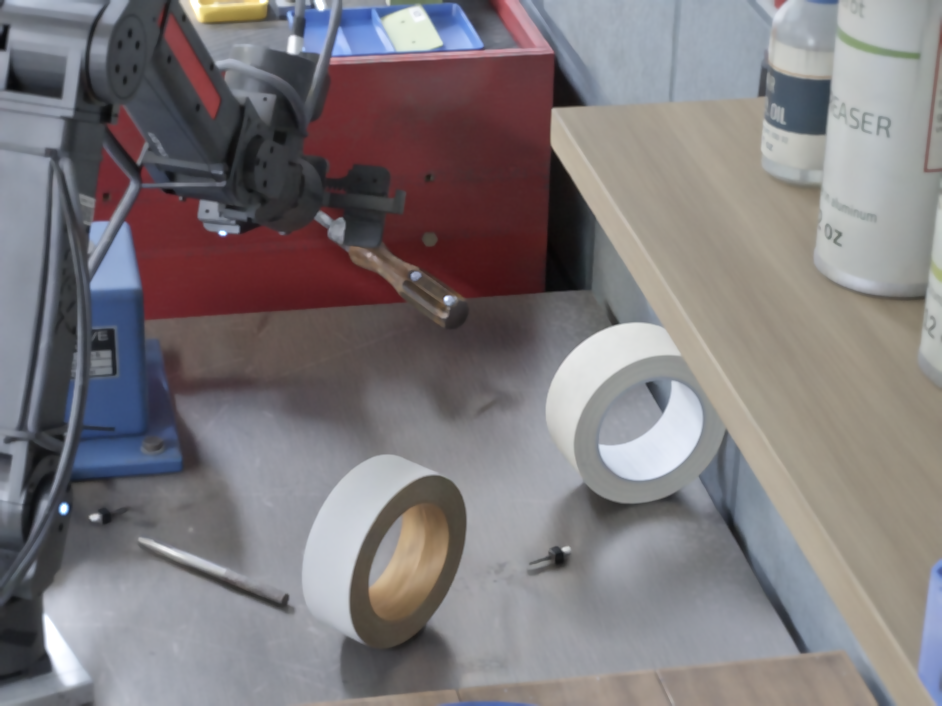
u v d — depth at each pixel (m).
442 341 1.864
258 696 1.438
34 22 1.359
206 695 1.438
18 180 1.369
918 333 0.993
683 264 1.048
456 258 1.983
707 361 0.975
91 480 1.661
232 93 1.661
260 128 1.617
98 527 1.606
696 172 1.141
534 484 1.671
